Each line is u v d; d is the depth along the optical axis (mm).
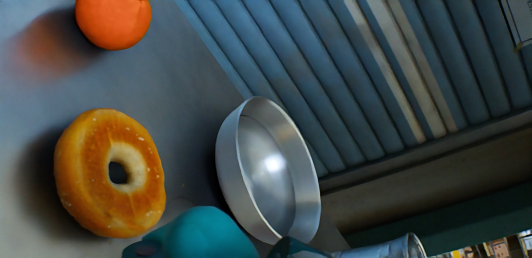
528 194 1659
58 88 292
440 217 1837
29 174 250
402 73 1629
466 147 1716
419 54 1573
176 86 412
